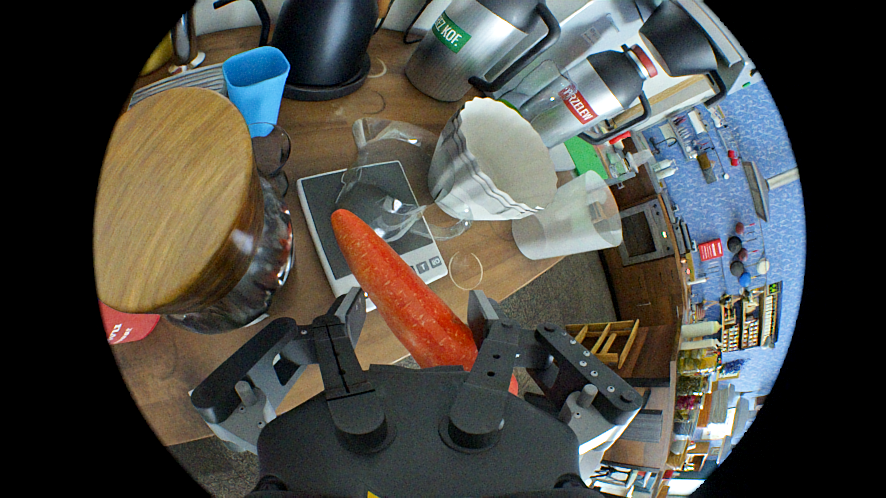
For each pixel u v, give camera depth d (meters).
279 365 0.081
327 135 0.272
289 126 0.245
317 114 0.270
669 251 1.814
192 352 0.134
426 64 0.330
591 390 0.059
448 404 0.058
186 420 0.099
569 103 0.379
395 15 0.361
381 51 0.361
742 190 1.288
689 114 1.466
